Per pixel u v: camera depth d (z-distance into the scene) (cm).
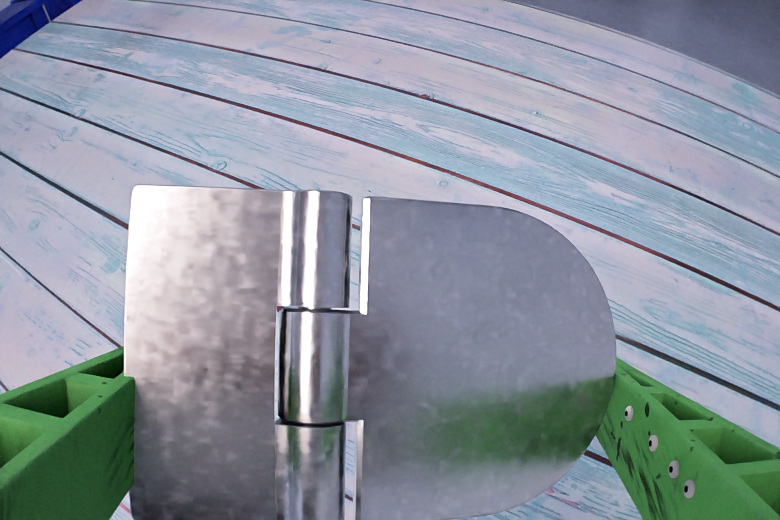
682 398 7.9
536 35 48.5
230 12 55.7
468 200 35.4
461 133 39.6
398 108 41.9
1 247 36.2
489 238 8.6
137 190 7.5
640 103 41.4
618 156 37.4
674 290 30.1
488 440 8.4
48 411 6.6
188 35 53.2
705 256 31.4
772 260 30.8
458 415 8.4
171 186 7.6
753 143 38.2
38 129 45.6
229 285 7.8
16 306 32.5
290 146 39.9
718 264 31.0
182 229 7.7
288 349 7.9
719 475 5.4
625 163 37.0
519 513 23.3
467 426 8.4
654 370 27.1
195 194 7.7
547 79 43.7
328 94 43.7
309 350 7.8
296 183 37.4
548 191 35.6
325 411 7.8
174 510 7.4
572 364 8.8
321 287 7.8
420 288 8.3
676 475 6.4
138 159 40.7
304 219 7.9
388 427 8.1
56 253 35.2
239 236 7.8
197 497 7.5
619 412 8.7
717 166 36.5
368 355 8.1
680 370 26.9
